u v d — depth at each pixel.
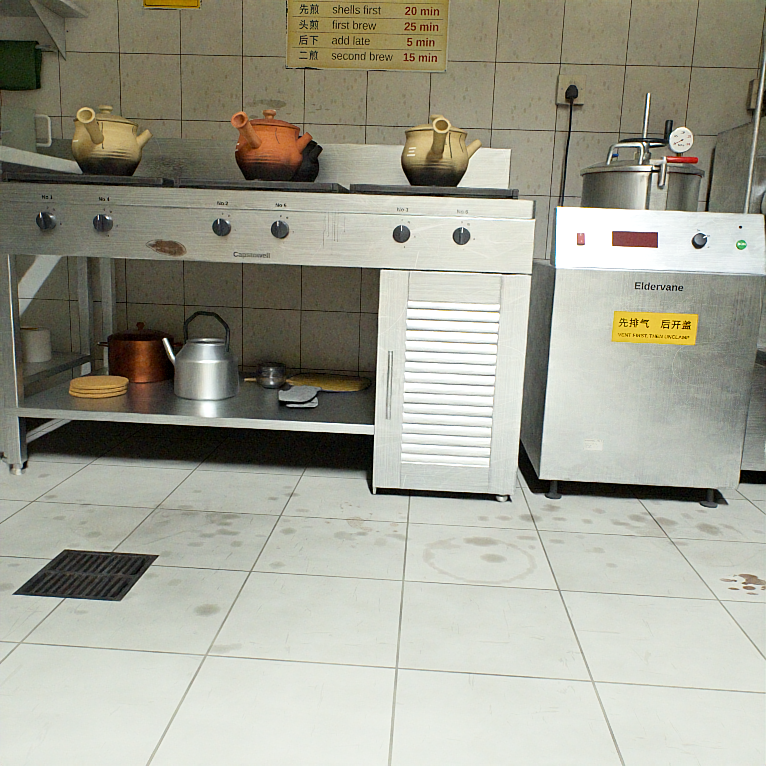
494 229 1.750
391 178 2.386
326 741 0.984
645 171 1.852
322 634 1.246
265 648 1.198
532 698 1.093
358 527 1.707
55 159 2.209
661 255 1.793
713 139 2.333
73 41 2.396
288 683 1.108
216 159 2.409
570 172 2.378
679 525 1.791
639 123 2.338
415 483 1.883
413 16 2.314
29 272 2.547
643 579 1.495
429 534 1.682
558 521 1.788
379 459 1.877
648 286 1.795
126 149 1.906
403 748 0.976
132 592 1.366
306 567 1.493
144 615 1.286
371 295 2.490
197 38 2.371
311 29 2.339
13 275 1.891
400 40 2.329
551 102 2.342
